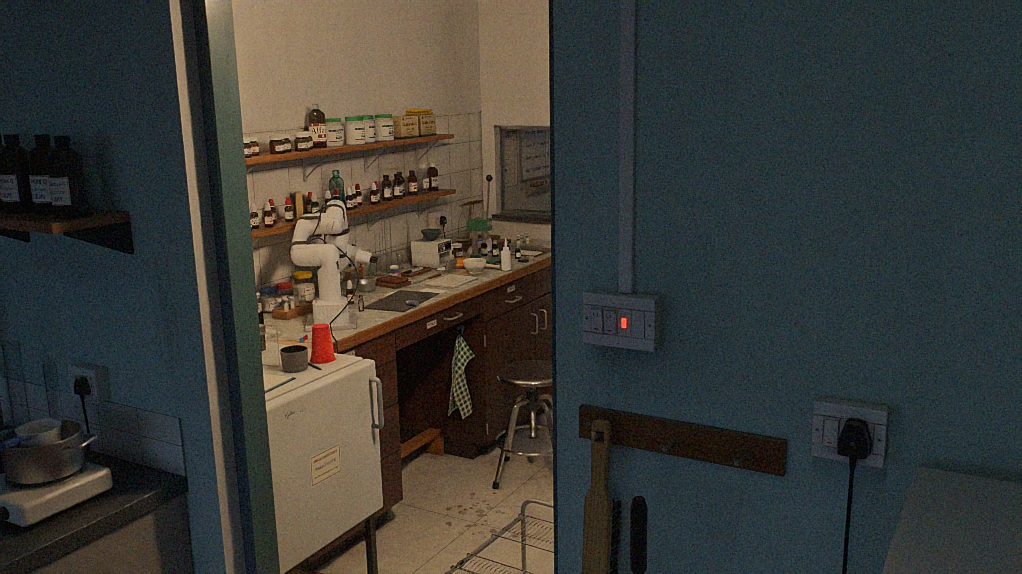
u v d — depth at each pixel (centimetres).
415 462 426.6
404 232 448.5
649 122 146.0
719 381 149.3
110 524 203.9
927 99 125.7
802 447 144.7
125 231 211.8
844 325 137.5
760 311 143.5
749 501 151.0
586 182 153.6
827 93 131.9
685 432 152.4
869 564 143.2
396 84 431.6
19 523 194.7
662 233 148.8
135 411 225.7
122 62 203.3
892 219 131.1
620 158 148.3
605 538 157.4
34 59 218.0
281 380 258.1
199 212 204.7
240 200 211.3
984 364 129.1
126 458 231.5
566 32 149.8
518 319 436.8
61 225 197.6
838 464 142.4
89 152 215.2
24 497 197.4
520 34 478.4
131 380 225.2
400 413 443.0
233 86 206.2
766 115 136.8
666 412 155.1
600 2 145.9
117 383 228.2
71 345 234.4
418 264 437.2
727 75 138.4
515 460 426.5
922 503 119.9
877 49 127.5
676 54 141.6
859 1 127.4
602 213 153.3
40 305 237.4
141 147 205.9
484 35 489.0
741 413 148.5
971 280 127.7
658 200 148.0
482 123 500.8
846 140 132.0
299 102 376.1
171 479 220.3
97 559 203.0
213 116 201.2
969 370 130.2
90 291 225.9
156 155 204.1
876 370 136.6
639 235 150.9
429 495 392.8
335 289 334.9
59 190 201.6
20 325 243.7
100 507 206.6
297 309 351.2
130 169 209.3
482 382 415.3
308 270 390.6
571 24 149.1
